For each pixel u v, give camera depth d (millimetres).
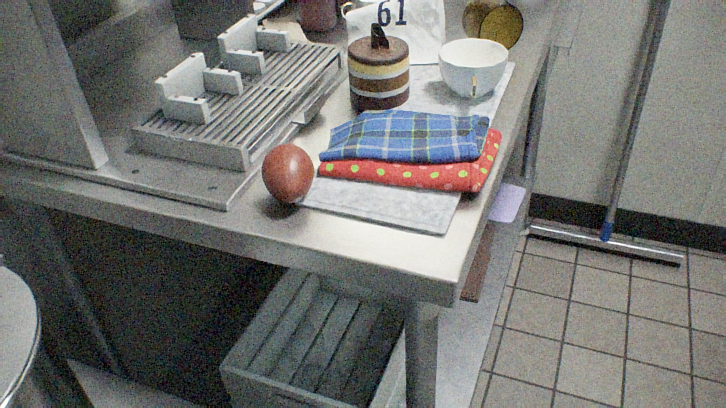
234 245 657
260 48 902
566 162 1844
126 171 720
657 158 1726
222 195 672
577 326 1639
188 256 1405
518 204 1718
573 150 1810
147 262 1268
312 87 831
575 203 1916
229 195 671
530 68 907
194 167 719
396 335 1363
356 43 816
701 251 1843
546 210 1974
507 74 885
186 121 750
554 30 1095
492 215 1685
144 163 732
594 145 1775
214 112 763
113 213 707
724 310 1657
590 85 1670
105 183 723
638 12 1510
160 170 718
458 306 1430
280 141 756
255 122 731
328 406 1030
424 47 959
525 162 1790
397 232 625
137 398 807
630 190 1820
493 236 1614
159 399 804
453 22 1064
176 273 1373
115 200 695
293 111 791
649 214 1841
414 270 580
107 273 1160
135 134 738
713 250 1834
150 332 1324
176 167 721
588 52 1617
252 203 677
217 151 701
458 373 1281
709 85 1553
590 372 1522
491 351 1588
